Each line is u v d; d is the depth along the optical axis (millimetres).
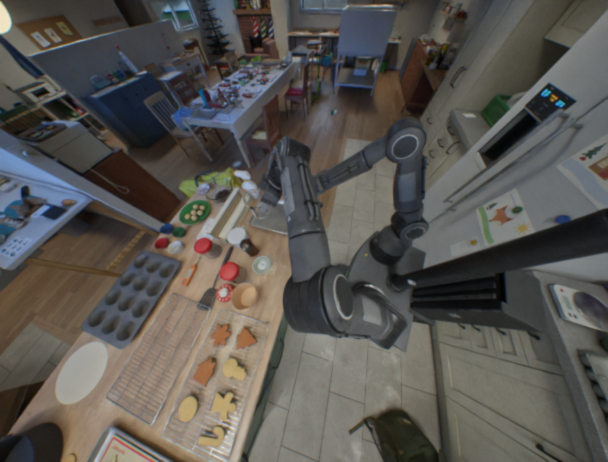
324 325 166
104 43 2257
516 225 702
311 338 1321
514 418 662
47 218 1117
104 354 574
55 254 1774
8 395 823
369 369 1205
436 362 1202
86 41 2086
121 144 2987
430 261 1228
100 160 1326
